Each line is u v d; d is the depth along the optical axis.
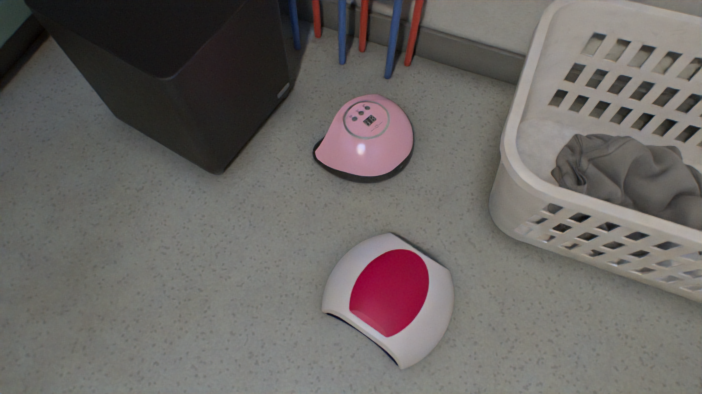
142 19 0.703
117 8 0.709
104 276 0.853
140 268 0.860
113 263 0.863
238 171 0.945
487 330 0.827
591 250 0.847
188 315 0.828
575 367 0.807
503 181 0.762
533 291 0.858
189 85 0.701
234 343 0.810
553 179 0.947
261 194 0.925
